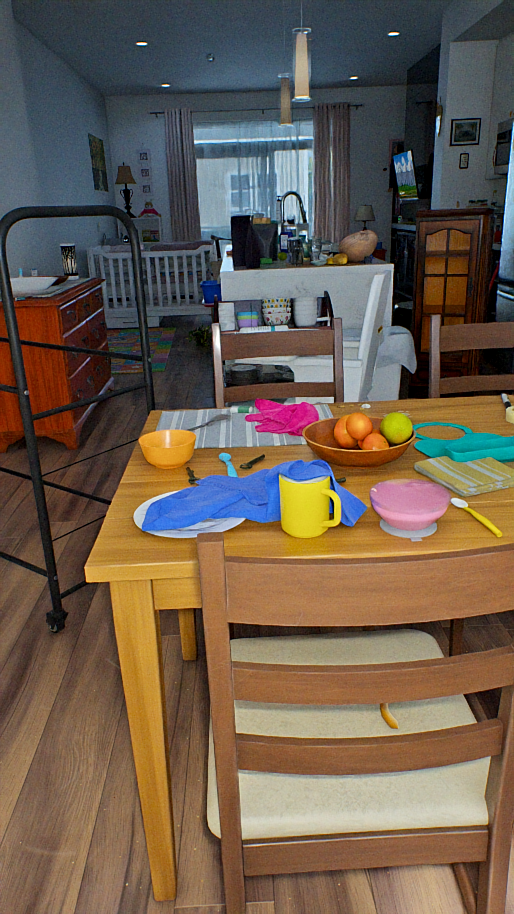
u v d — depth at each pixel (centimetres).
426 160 780.5
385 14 597.3
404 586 72.1
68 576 250.6
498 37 570.7
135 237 210.5
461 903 130.3
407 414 170.3
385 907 130.0
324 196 988.0
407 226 809.4
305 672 78.9
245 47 695.2
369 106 967.5
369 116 971.8
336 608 72.8
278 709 111.7
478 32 549.6
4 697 189.4
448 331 203.3
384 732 106.1
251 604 73.7
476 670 80.5
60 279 422.2
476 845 95.1
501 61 570.7
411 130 841.1
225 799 88.0
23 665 202.4
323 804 94.9
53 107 679.3
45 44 658.0
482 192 619.5
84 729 176.4
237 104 961.6
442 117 605.5
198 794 155.7
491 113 595.3
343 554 103.6
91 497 265.6
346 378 237.9
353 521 110.1
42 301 357.3
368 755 84.7
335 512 105.0
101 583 244.9
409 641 128.0
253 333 204.3
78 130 783.2
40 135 628.0
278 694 80.3
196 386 513.4
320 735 105.9
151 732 117.8
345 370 237.1
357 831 94.3
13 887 136.8
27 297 372.5
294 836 94.3
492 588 73.8
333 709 111.2
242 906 95.3
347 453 129.9
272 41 674.8
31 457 194.6
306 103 963.7
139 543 109.4
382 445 134.1
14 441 382.5
